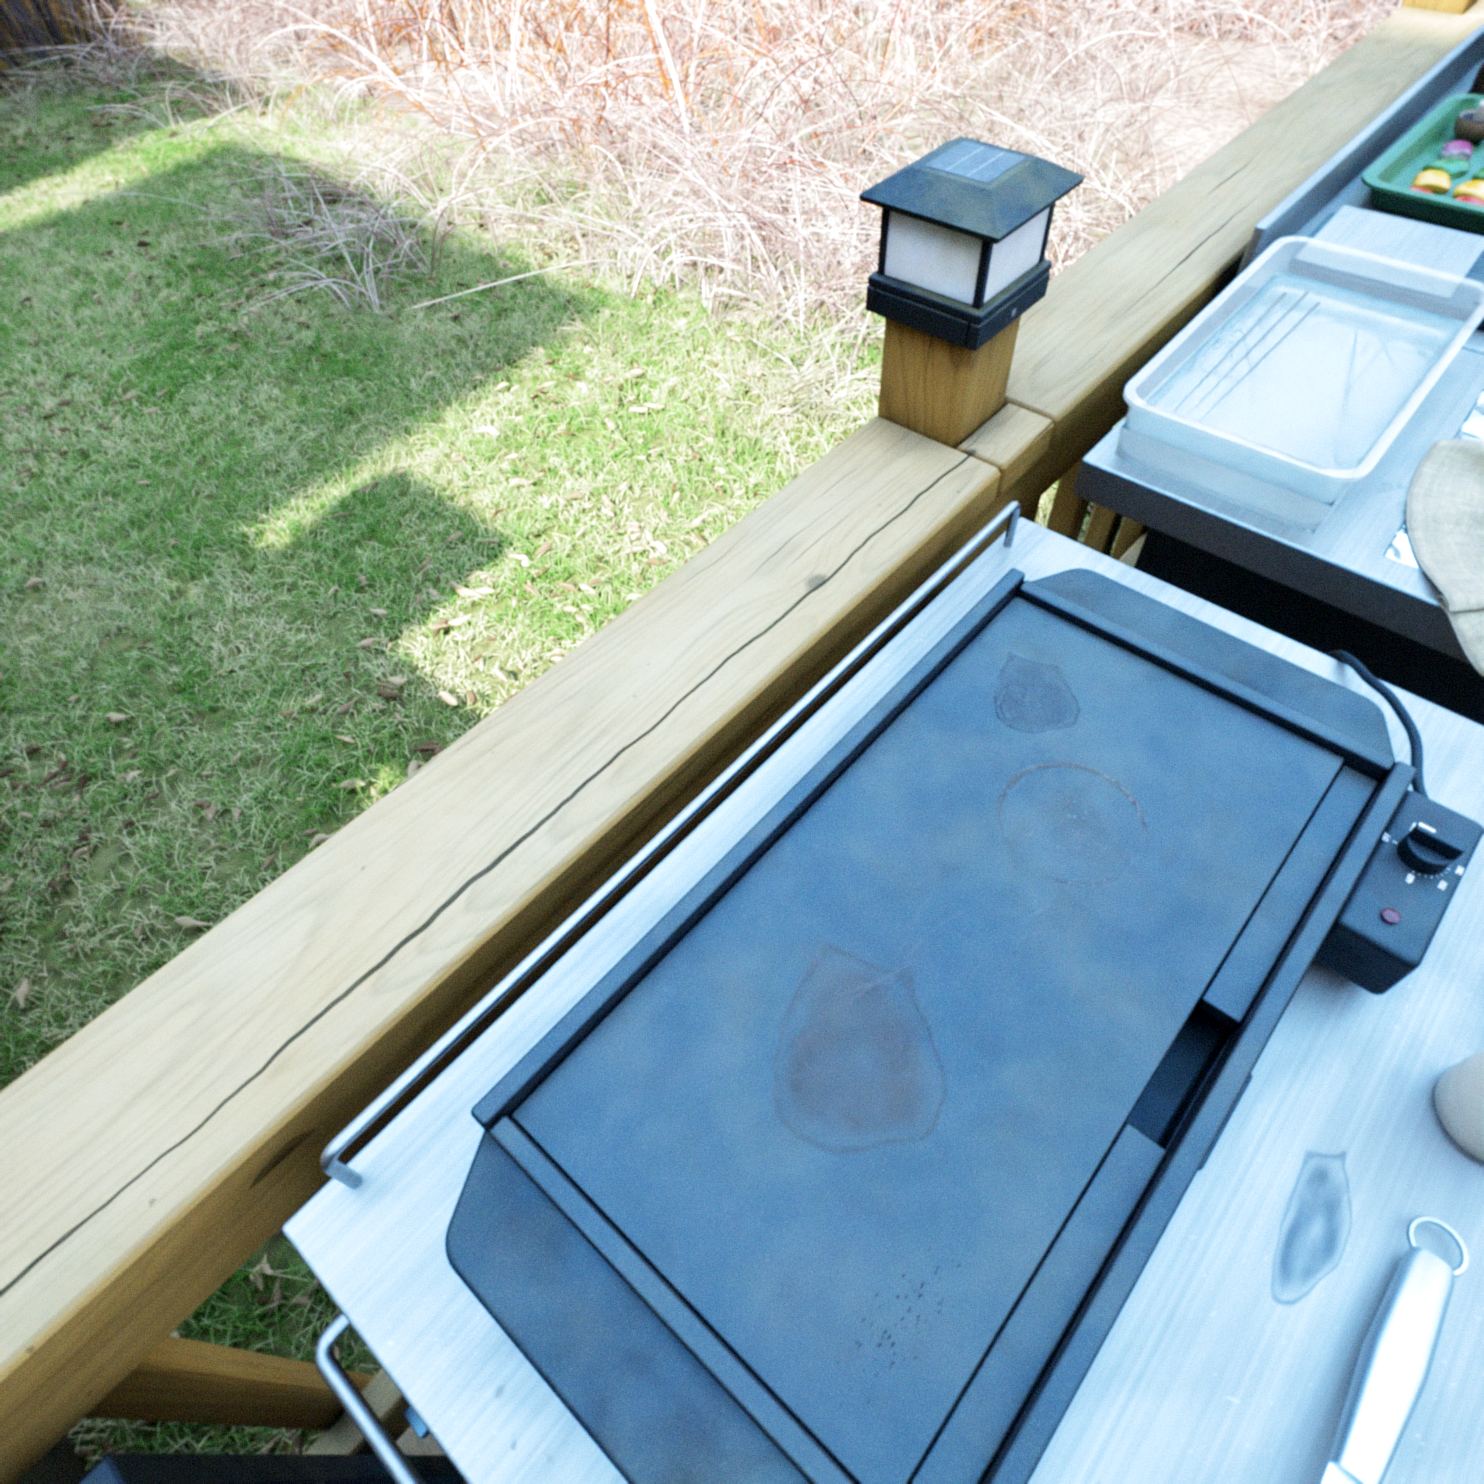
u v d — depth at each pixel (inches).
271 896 23.26
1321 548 29.36
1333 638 48.11
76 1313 18.06
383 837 24.18
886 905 20.37
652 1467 14.70
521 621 98.41
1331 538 29.61
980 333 29.50
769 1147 17.43
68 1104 20.33
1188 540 31.90
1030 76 174.81
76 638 100.37
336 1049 20.80
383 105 194.29
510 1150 17.35
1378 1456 15.62
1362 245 39.04
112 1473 19.57
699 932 20.17
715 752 26.66
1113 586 26.17
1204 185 44.90
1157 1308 17.82
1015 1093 17.83
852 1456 14.61
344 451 119.09
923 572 33.30
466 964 22.31
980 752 22.77
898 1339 15.51
